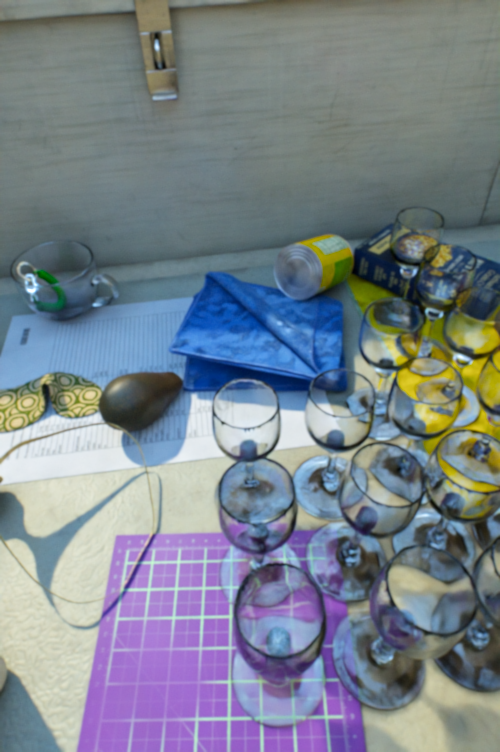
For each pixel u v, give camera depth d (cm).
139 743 38.9
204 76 65.9
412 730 39.1
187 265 83.4
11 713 40.8
